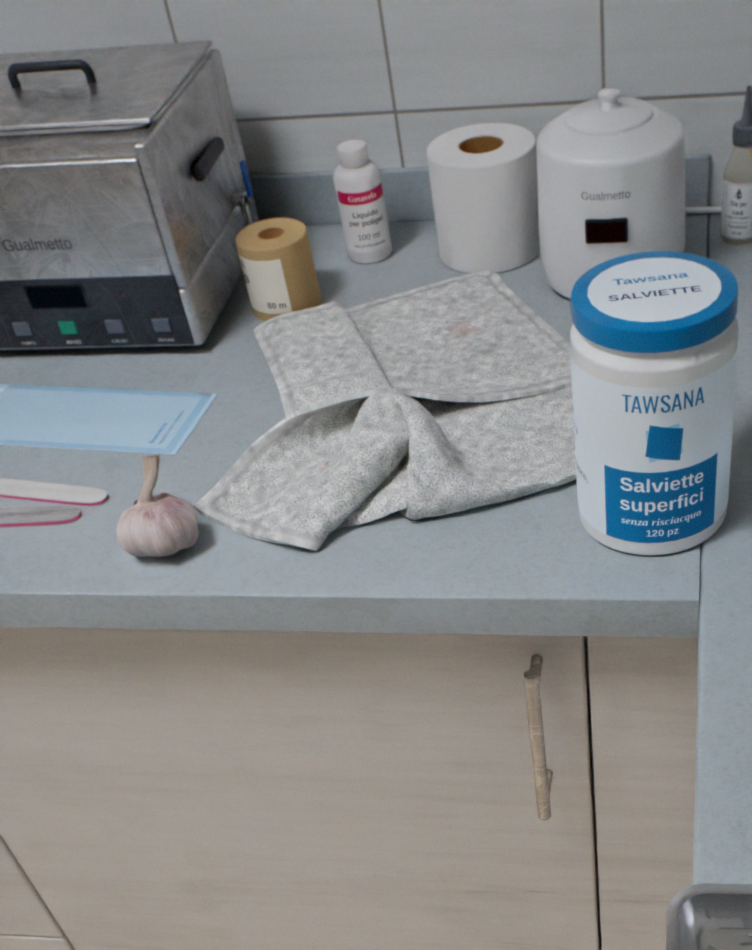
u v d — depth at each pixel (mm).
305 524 853
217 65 1065
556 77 1099
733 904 608
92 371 1065
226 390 1021
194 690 959
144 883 1184
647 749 945
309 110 1148
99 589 853
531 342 1018
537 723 881
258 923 1214
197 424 989
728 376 740
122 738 1017
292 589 832
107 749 1030
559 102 1115
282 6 1083
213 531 887
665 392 722
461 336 1036
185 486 930
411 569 835
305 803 1053
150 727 1001
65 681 970
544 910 1132
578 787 990
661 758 950
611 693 903
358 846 1092
